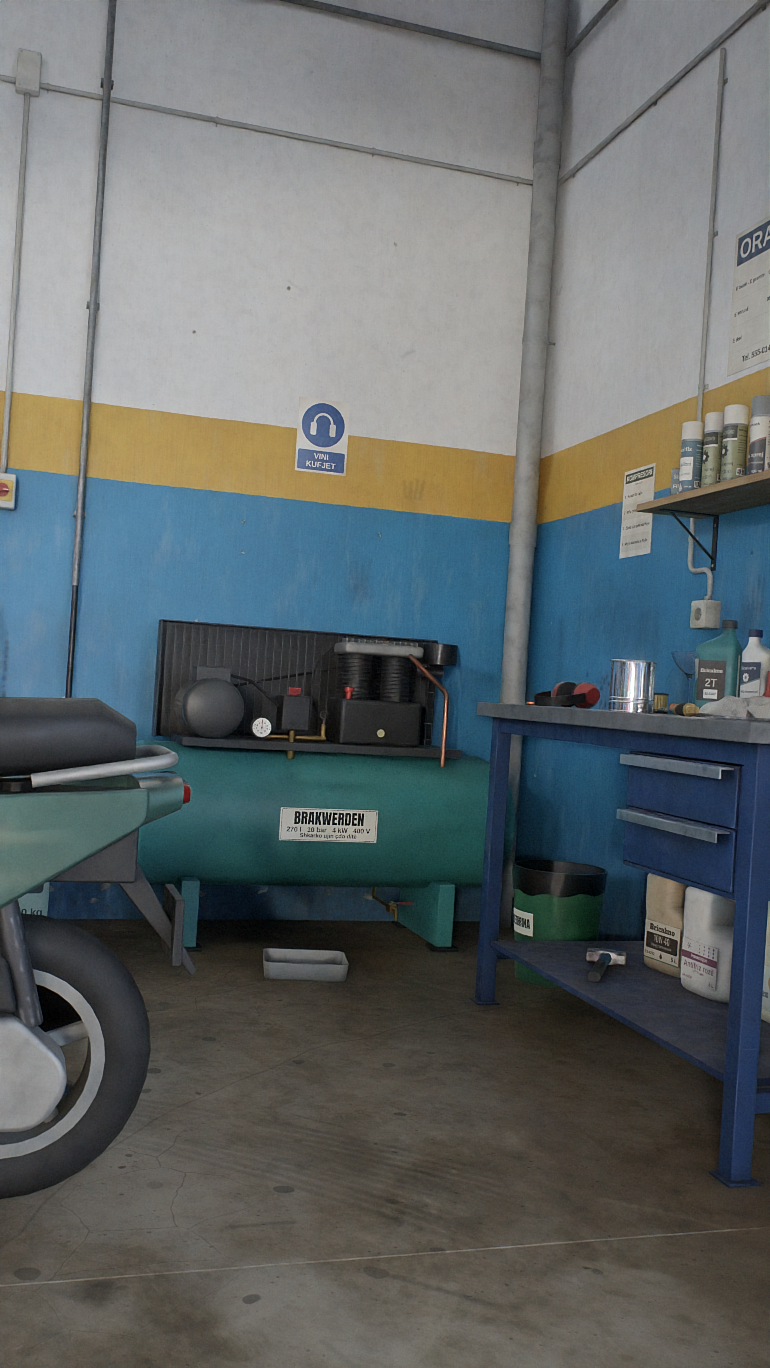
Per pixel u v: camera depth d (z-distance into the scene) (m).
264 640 4.510
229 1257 1.883
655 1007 2.876
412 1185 2.204
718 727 2.363
